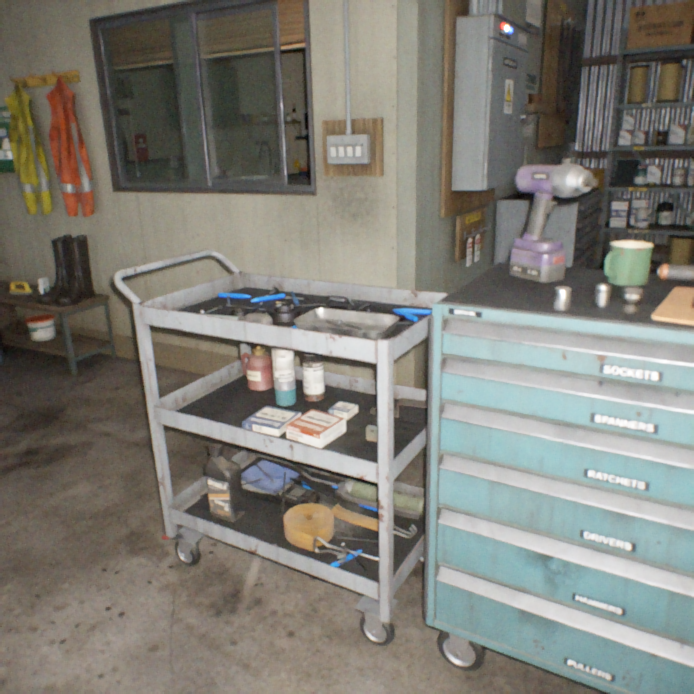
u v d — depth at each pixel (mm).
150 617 1765
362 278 2862
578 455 1179
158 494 2387
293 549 1728
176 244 3398
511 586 1347
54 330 3989
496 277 1431
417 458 2596
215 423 1646
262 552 1707
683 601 1159
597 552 1211
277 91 2857
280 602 1808
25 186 3735
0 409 3211
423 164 2637
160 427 1793
